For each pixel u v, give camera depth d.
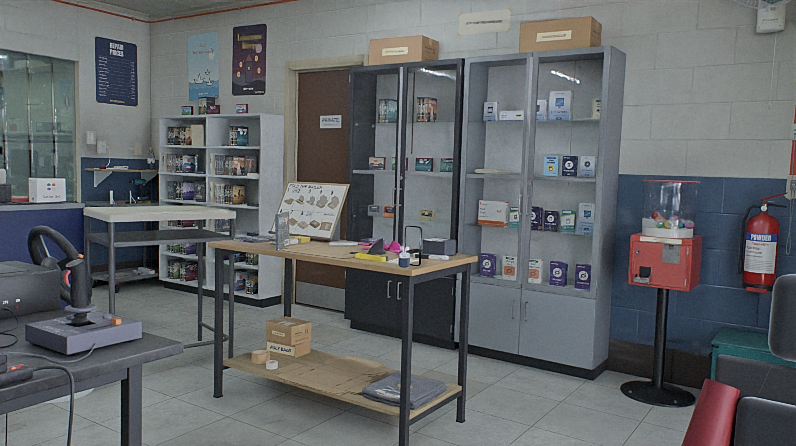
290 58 5.213
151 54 6.234
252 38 5.442
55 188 3.791
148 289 5.873
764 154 3.363
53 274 1.916
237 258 5.409
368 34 4.757
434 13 4.429
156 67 6.203
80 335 1.498
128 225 6.182
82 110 5.731
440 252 2.878
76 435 2.772
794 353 1.225
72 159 5.955
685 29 3.542
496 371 3.788
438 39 4.422
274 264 5.313
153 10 6.012
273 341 3.404
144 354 1.534
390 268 2.553
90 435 2.774
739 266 3.351
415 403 2.685
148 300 5.418
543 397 3.383
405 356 2.564
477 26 4.248
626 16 3.712
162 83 6.165
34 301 1.877
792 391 1.254
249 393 3.311
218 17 5.668
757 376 1.289
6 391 1.283
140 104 6.196
